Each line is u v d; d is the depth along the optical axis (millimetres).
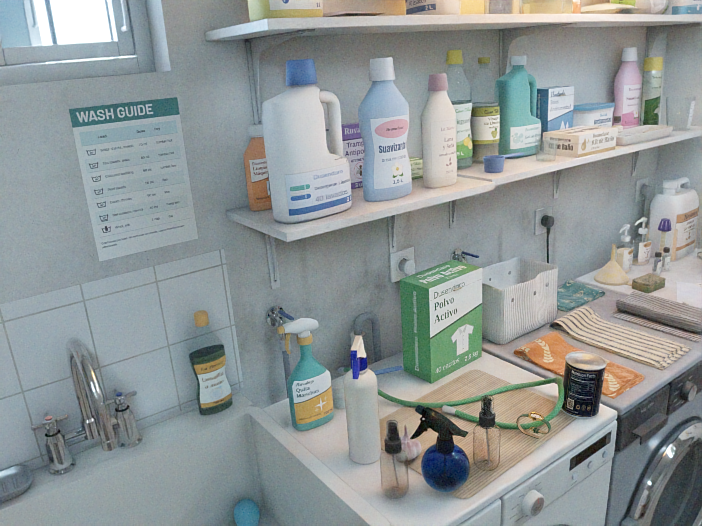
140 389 1294
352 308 1593
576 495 1282
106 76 1113
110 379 1250
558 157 1661
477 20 1257
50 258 1128
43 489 1128
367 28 1186
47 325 1151
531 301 1649
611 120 1914
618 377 1417
